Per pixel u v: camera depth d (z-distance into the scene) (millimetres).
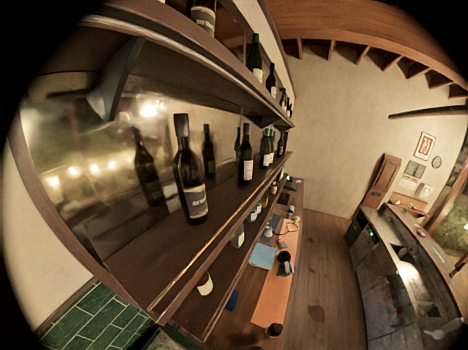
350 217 3249
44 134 83
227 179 726
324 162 2898
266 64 748
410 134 1744
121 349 245
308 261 2128
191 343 337
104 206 219
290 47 1892
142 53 120
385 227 1621
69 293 143
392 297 868
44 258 104
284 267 1086
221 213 433
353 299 1488
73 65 68
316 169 3059
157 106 265
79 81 99
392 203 2429
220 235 344
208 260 283
